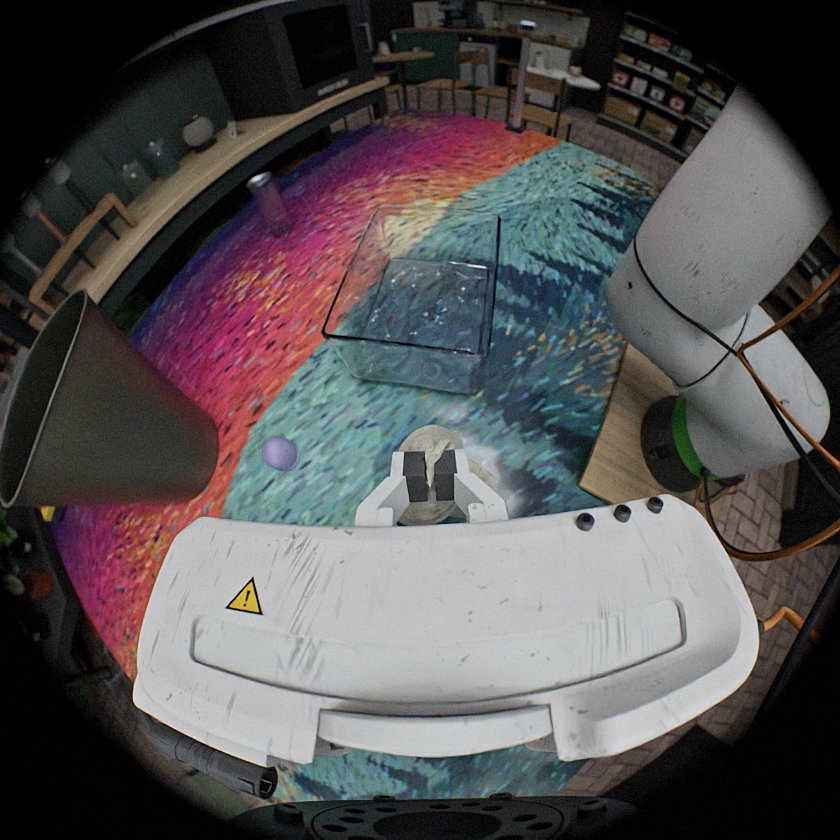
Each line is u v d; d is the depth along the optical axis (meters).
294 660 0.058
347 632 0.064
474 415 0.423
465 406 0.428
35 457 0.127
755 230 0.090
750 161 0.066
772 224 0.078
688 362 0.215
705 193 0.107
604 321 0.464
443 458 0.130
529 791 0.215
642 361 0.423
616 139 2.102
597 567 0.072
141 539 0.379
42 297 0.357
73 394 0.163
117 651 0.296
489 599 0.070
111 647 0.297
